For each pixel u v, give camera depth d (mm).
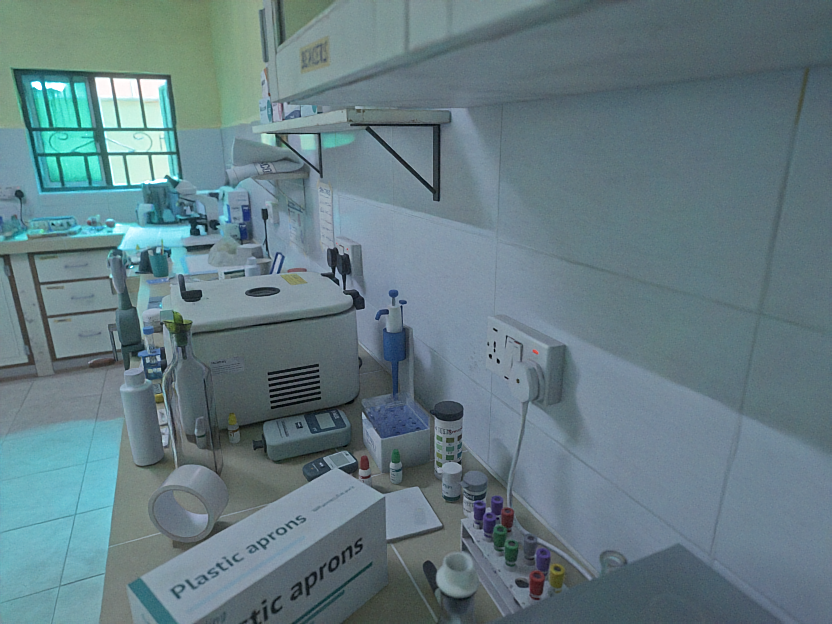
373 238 1296
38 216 3666
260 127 1483
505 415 852
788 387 442
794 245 423
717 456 511
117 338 3574
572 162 638
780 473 458
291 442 935
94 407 3036
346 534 601
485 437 921
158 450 935
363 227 1352
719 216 477
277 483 881
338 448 980
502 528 651
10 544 1997
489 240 826
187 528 765
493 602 650
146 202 3713
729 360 487
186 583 514
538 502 799
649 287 558
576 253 652
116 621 628
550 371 692
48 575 1852
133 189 3933
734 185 461
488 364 819
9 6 3321
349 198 1425
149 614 481
